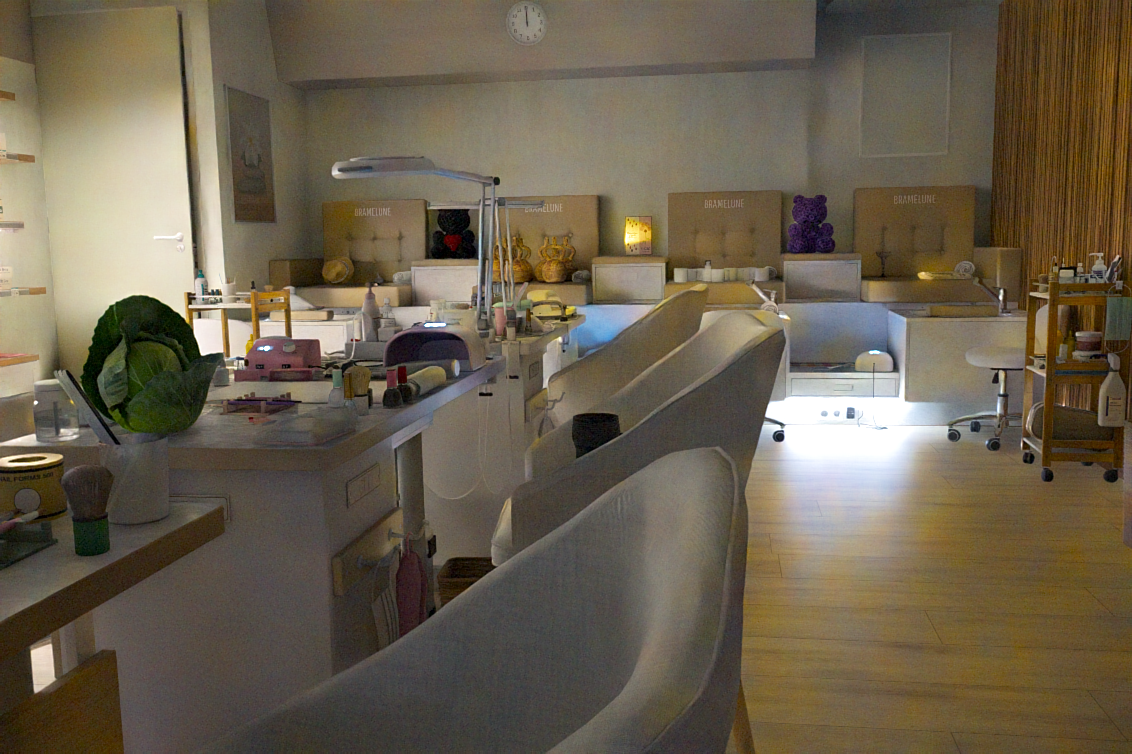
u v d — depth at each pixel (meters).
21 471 1.072
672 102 6.815
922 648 2.645
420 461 2.611
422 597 1.765
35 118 6.071
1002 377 5.222
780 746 2.148
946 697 2.362
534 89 6.940
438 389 2.034
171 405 1.542
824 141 6.770
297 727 0.902
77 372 6.259
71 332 6.230
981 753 2.104
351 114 7.153
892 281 6.062
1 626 0.796
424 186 7.145
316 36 6.616
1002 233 6.390
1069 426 4.383
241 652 1.565
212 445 1.496
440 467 3.065
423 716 0.881
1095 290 4.268
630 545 0.834
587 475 1.911
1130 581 3.125
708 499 0.689
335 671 1.559
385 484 1.785
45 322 6.166
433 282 6.755
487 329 2.604
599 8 6.306
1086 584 3.105
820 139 6.773
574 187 6.989
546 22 6.343
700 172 6.849
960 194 6.518
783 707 2.327
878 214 6.603
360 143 7.172
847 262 6.341
